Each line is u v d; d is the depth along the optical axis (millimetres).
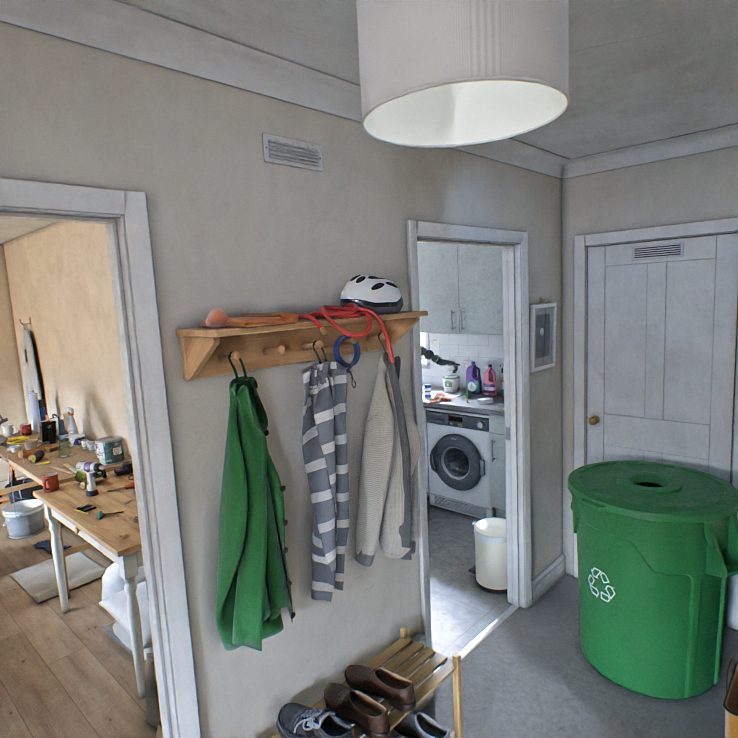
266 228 1615
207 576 1536
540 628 2820
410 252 2089
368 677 1840
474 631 2823
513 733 2164
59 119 1199
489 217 2515
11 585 3546
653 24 1440
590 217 2969
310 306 1757
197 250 1457
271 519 1487
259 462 1455
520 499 2930
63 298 4284
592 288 3012
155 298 1364
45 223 4173
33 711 2416
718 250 2583
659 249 2753
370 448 1878
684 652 2251
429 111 882
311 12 1292
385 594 2117
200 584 1521
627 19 1405
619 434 3016
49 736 2269
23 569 3740
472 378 4486
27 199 1155
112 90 1277
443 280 4376
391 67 656
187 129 1418
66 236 4061
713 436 2700
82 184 1241
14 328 5363
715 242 2587
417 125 879
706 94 2009
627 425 2980
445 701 2351
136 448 1401
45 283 4538
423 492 2236
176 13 1266
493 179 2522
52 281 4410
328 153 1776
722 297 2597
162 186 1378
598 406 3076
